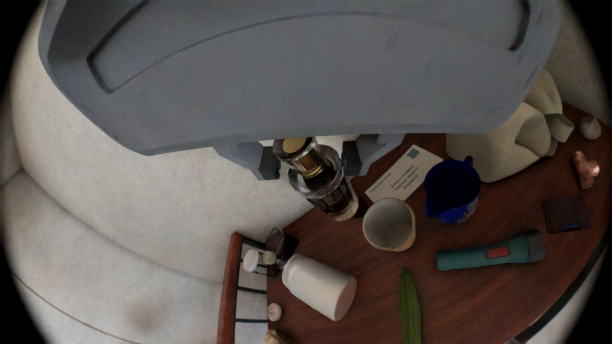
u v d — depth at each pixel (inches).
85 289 10.54
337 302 8.37
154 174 15.35
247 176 17.99
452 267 7.16
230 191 18.84
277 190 19.98
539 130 4.78
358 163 3.28
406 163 15.74
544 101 3.82
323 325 11.21
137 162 13.93
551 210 3.58
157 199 17.52
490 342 2.91
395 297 9.29
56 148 8.30
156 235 21.99
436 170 9.36
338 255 15.36
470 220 8.47
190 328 23.55
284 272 12.26
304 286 10.23
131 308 16.65
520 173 6.50
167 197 17.65
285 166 18.09
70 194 12.79
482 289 5.39
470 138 8.95
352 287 10.25
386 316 8.73
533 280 2.98
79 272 11.25
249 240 24.75
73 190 12.68
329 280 9.82
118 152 12.53
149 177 15.41
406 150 16.76
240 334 30.95
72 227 14.12
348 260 14.24
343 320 10.54
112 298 14.57
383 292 10.17
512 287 3.91
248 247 27.13
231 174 17.45
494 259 5.24
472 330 4.25
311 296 9.52
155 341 15.50
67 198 12.91
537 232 3.58
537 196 4.86
